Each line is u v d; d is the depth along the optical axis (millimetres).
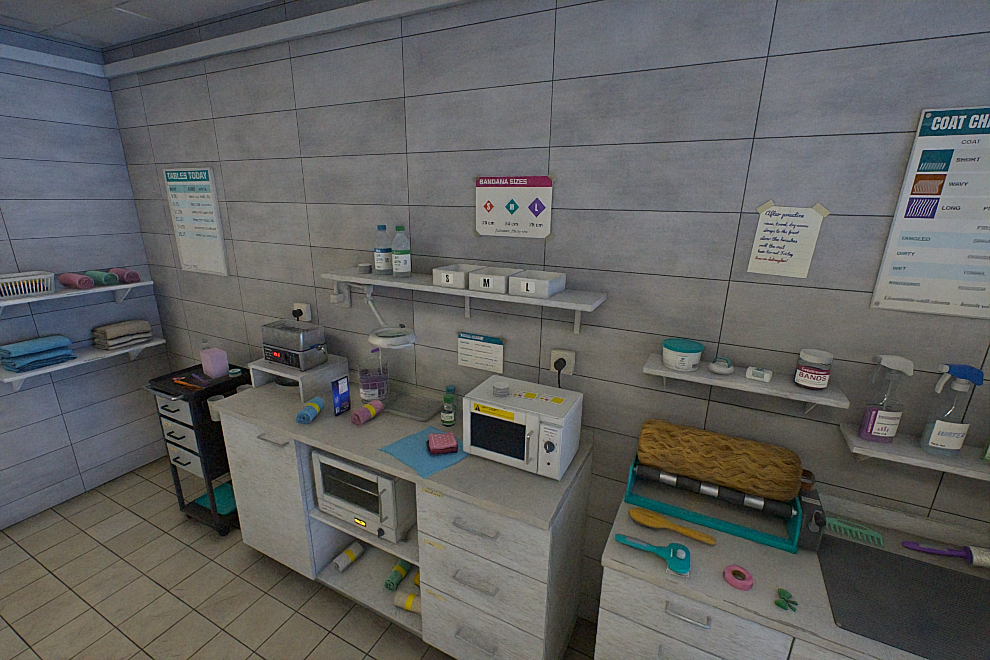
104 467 2786
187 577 2121
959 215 1070
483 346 1800
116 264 2690
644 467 1382
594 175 1441
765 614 1022
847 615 1018
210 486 2256
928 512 1256
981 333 1110
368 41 1698
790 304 1282
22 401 2402
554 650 1589
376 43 1684
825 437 1327
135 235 2756
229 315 2573
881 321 1196
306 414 1778
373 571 2023
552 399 1493
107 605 1972
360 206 1921
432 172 1715
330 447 1641
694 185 1317
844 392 1276
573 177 1474
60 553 2253
